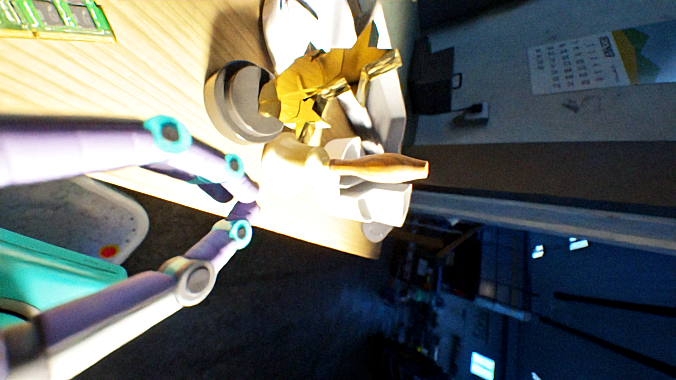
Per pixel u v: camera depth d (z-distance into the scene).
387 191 0.275
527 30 0.847
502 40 0.899
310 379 2.053
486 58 0.907
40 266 0.188
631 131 0.525
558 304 6.040
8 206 0.403
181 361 0.955
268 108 0.142
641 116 0.524
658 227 0.420
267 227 0.212
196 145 0.068
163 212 0.847
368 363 3.999
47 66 0.085
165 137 0.058
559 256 7.438
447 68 0.614
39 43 0.082
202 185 0.093
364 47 0.092
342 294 2.527
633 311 4.100
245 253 1.227
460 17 1.121
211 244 0.083
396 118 0.547
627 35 0.618
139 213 0.608
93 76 0.098
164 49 0.122
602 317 4.939
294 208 0.245
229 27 0.156
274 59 0.182
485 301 3.932
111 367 0.732
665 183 0.335
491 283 3.980
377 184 0.326
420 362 4.249
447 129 0.865
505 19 0.939
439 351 11.547
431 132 0.904
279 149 0.197
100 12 0.096
